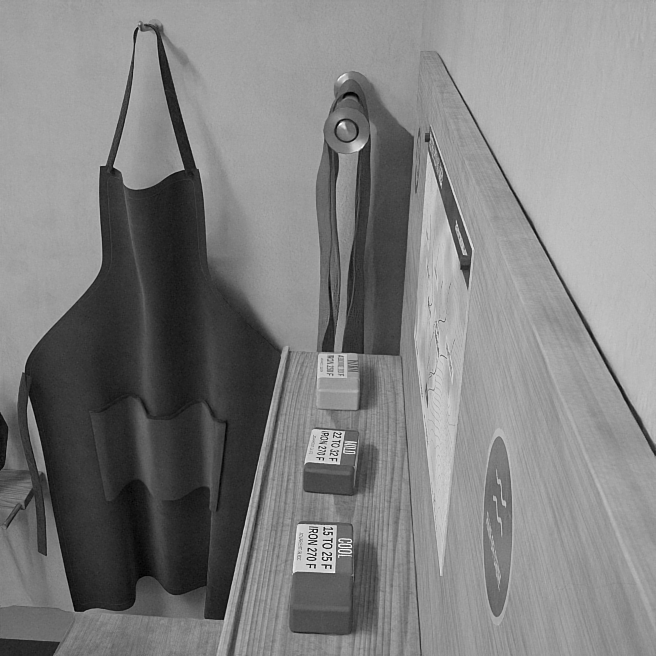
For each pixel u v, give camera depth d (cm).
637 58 26.5
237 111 140.1
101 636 129.6
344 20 133.9
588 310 30.7
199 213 138.1
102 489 157.1
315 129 140.6
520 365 31.4
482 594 37.5
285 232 147.6
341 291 151.2
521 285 33.1
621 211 27.4
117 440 155.6
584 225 31.8
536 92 41.8
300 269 150.0
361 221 116.7
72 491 159.3
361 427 92.9
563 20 36.8
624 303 26.6
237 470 153.4
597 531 20.9
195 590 178.2
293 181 144.1
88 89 139.8
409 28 133.9
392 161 142.0
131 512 167.0
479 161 51.2
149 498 166.0
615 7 29.1
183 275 143.1
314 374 103.8
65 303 154.6
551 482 25.8
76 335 145.7
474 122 62.0
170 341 144.7
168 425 150.2
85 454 154.7
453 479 49.7
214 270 150.9
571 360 27.3
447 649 48.9
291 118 140.1
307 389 100.3
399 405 97.5
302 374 103.7
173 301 142.4
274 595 69.0
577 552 22.6
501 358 35.5
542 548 26.6
